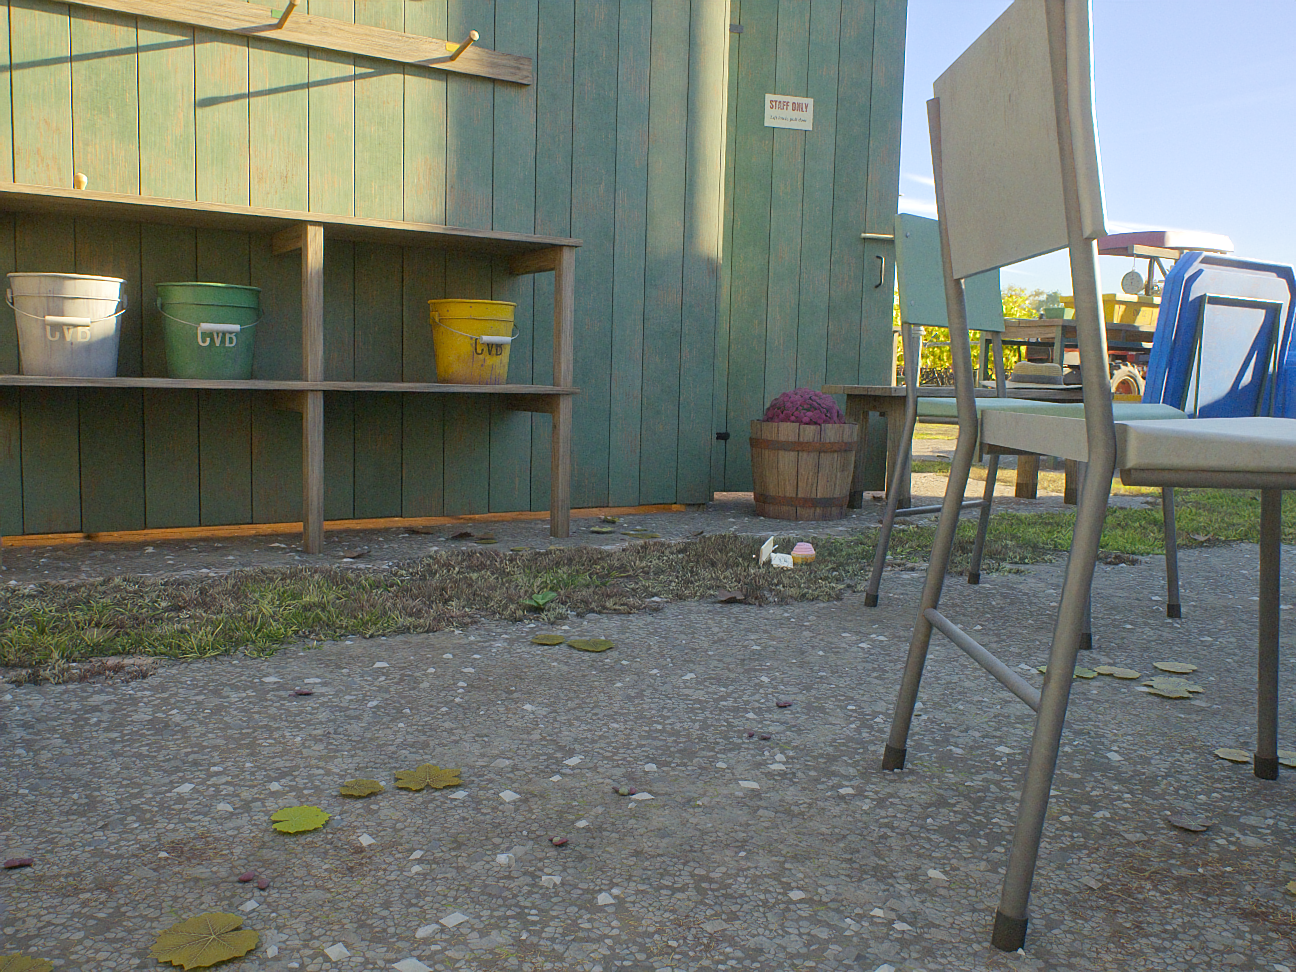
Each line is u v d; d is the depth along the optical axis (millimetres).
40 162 2748
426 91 3251
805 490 3731
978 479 5533
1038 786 928
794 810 1226
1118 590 2612
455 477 3416
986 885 1054
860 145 4390
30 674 1673
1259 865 1115
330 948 905
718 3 3760
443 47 3242
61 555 2717
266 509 3121
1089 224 897
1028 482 4683
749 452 4388
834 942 940
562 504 3213
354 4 3120
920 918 986
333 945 914
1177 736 1523
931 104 1259
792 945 933
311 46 3056
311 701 1581
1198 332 6352
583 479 3656
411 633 2005
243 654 1823
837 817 1209
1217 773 1380
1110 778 1352
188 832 1128
